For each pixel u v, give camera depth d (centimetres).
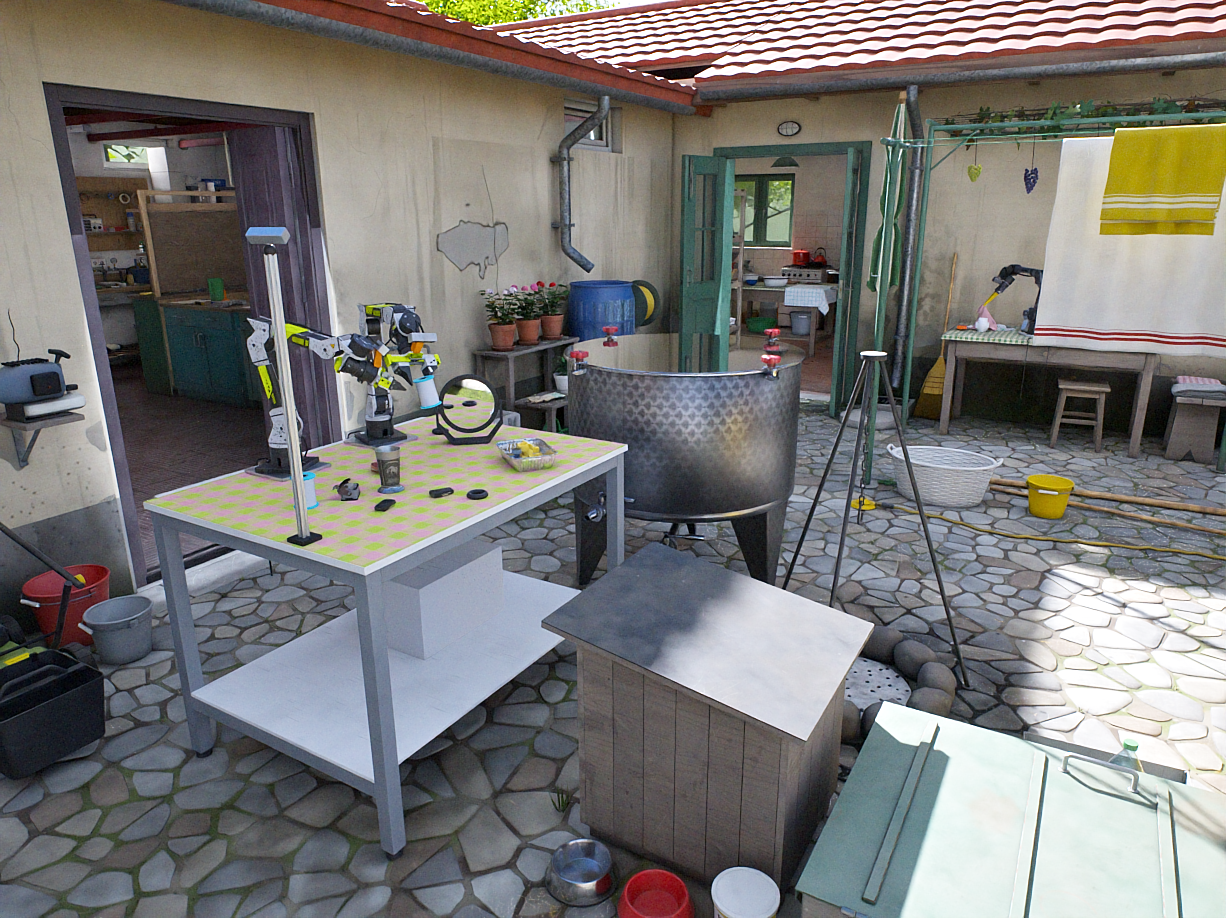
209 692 249.1
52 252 319.2
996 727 269.7
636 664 190.3
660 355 344.2
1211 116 484.8
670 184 746.5
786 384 328.1
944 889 160.3
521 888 206.6
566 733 267.5
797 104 677.1
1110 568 388.4
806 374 843.1
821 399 732.5
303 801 237.4
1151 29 531.2
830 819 178.8
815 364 896.8
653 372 309.2
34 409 298.0
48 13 306.8
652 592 221.4
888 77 591.3
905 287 660.1
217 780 247.1
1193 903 156.7
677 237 759.5
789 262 1197.0
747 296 962.2
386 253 466.0
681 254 696.9
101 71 325.2
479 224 530.4
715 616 214.1
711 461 319.0
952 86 581.2
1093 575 380.6
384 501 228.2
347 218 439.0
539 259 591.4
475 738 265.3
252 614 348.7
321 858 216.4
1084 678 296.9
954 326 632.4
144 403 731.7
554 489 254.3
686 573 233.7
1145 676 298.2
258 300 449.9
